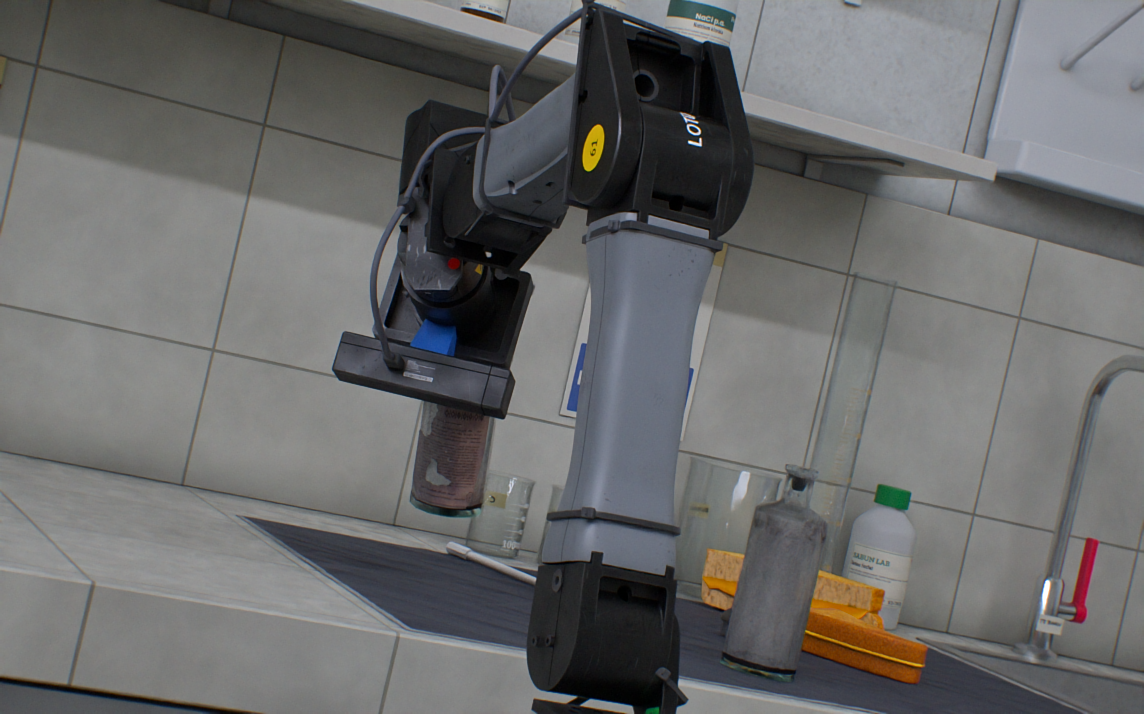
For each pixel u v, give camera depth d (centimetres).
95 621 148.3
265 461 215.4
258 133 212.4
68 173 206.5
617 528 129.4
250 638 152.1
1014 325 243.3
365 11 198.5
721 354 231.4
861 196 235.4
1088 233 246.7
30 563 150.0
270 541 188.0
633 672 129.0
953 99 239.4
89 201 207.4
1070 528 241.0
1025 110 240.9
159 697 150.3
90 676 148.5
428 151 162.3
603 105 134.5
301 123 213.7
